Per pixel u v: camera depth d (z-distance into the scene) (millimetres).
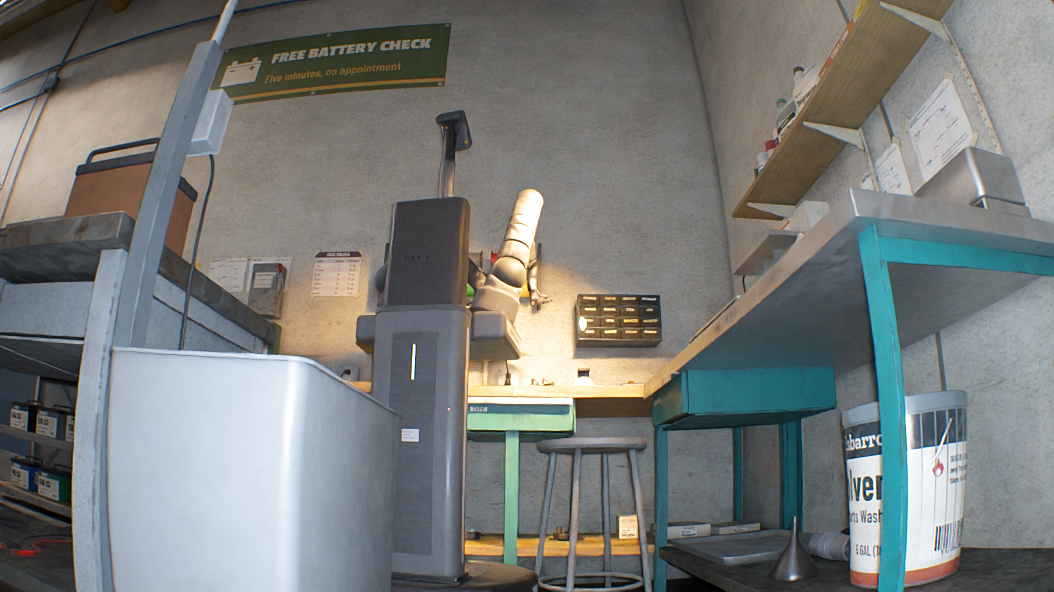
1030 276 844
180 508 517
